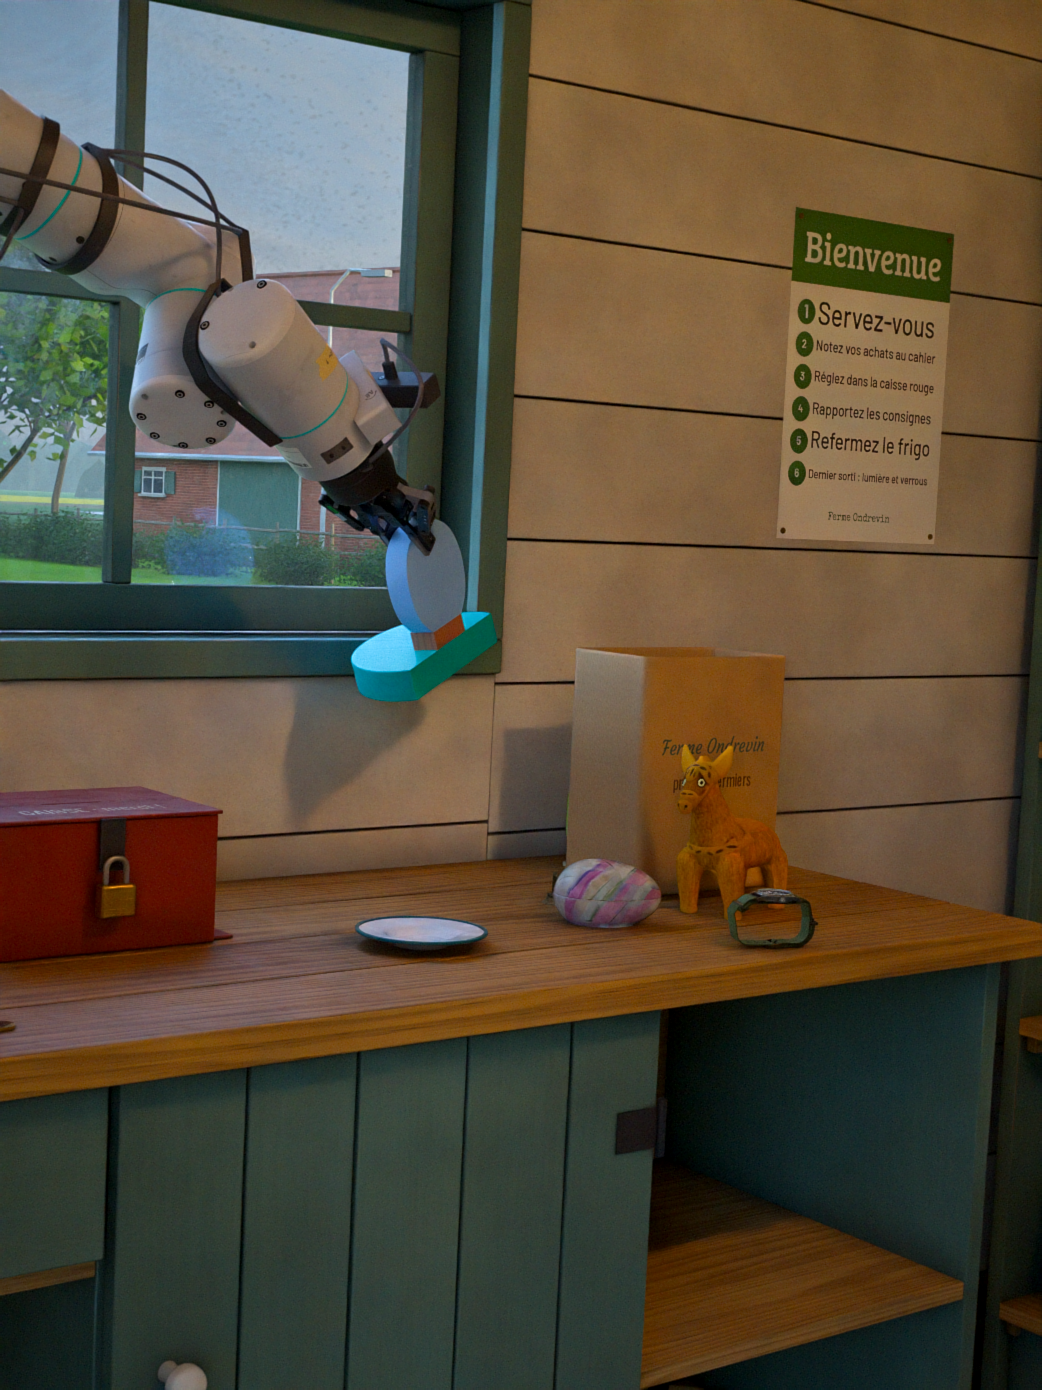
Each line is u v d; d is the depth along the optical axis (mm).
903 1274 2323
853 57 2737
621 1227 1965
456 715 2460
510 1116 1871
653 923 2165
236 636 2308
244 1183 1716
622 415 2565
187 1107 1672
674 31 2554
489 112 2412
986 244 2924
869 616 2860
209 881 1962
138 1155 1650
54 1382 1726
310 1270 1759
